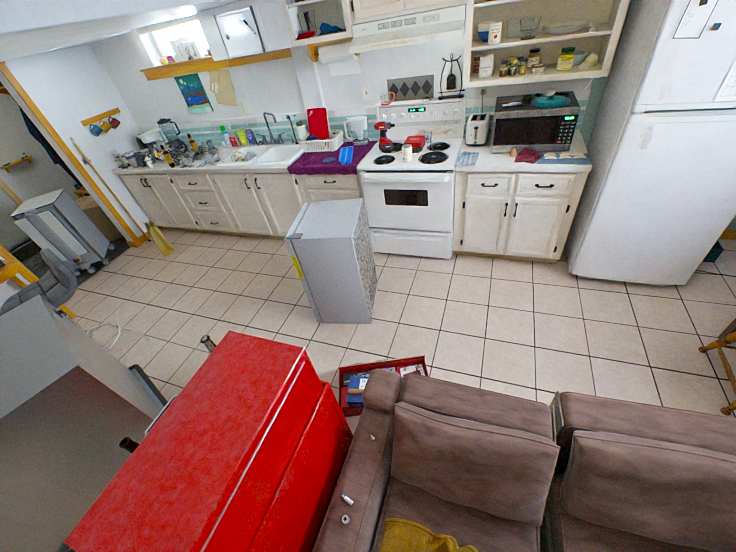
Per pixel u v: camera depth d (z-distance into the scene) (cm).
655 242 204.3
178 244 396.3
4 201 450.8
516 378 197.7
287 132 325.9
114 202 377.5
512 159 221.0
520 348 212.5
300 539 112.8
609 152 192.4
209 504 72.2
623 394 180.0
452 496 114.5
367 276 238.0
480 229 258.7
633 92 166.6
